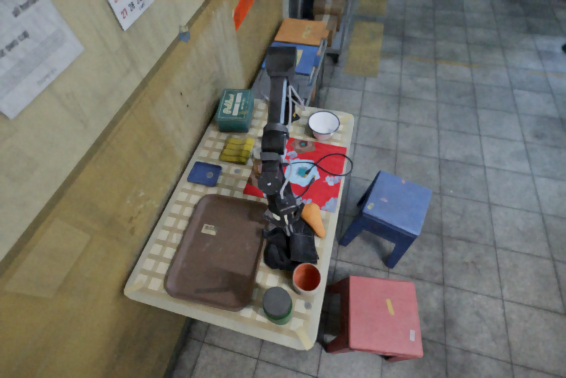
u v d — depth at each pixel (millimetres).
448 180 1808
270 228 901
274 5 1699
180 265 846
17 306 539
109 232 736
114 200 730
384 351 970
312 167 1004
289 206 660
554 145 1919
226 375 1309
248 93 1126
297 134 1101
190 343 1384
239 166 1032
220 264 844
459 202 1723
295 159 1038
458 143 1961
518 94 2188
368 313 1032
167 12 778
